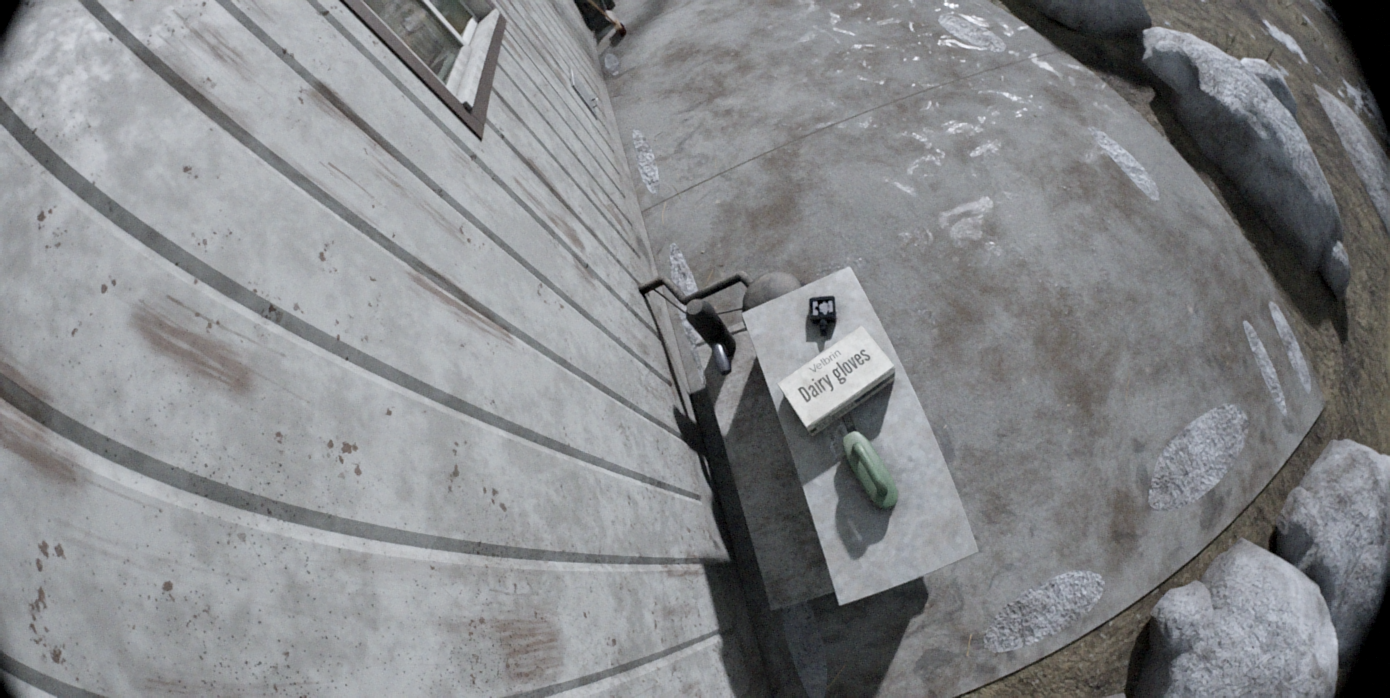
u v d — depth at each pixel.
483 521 0.632
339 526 0.411
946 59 2.171
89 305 0.172
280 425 0.382
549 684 0.578
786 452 1.608
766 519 1.541
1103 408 1.246
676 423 1.668
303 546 0.352
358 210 0.602
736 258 2.206
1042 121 1.755
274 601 0.291
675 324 2.200
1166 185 1.311
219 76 0.342
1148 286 1.270
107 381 0.187
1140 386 1.186
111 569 0.137
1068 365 1.370
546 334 1.052
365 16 0.695
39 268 0.104
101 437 0.169
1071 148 1.633
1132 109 1.499
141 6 0.161
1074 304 1.429
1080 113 1.659
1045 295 1.502
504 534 0.661
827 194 2.137
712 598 1.292
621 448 1.175
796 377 0.994
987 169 1.812
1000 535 1.284
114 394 0.193
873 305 1.826
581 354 1.182
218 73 0.340
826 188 2.153
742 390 1.774
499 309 0.906
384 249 0.648
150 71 0.221
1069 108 1.700
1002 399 1.457
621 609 0.852
